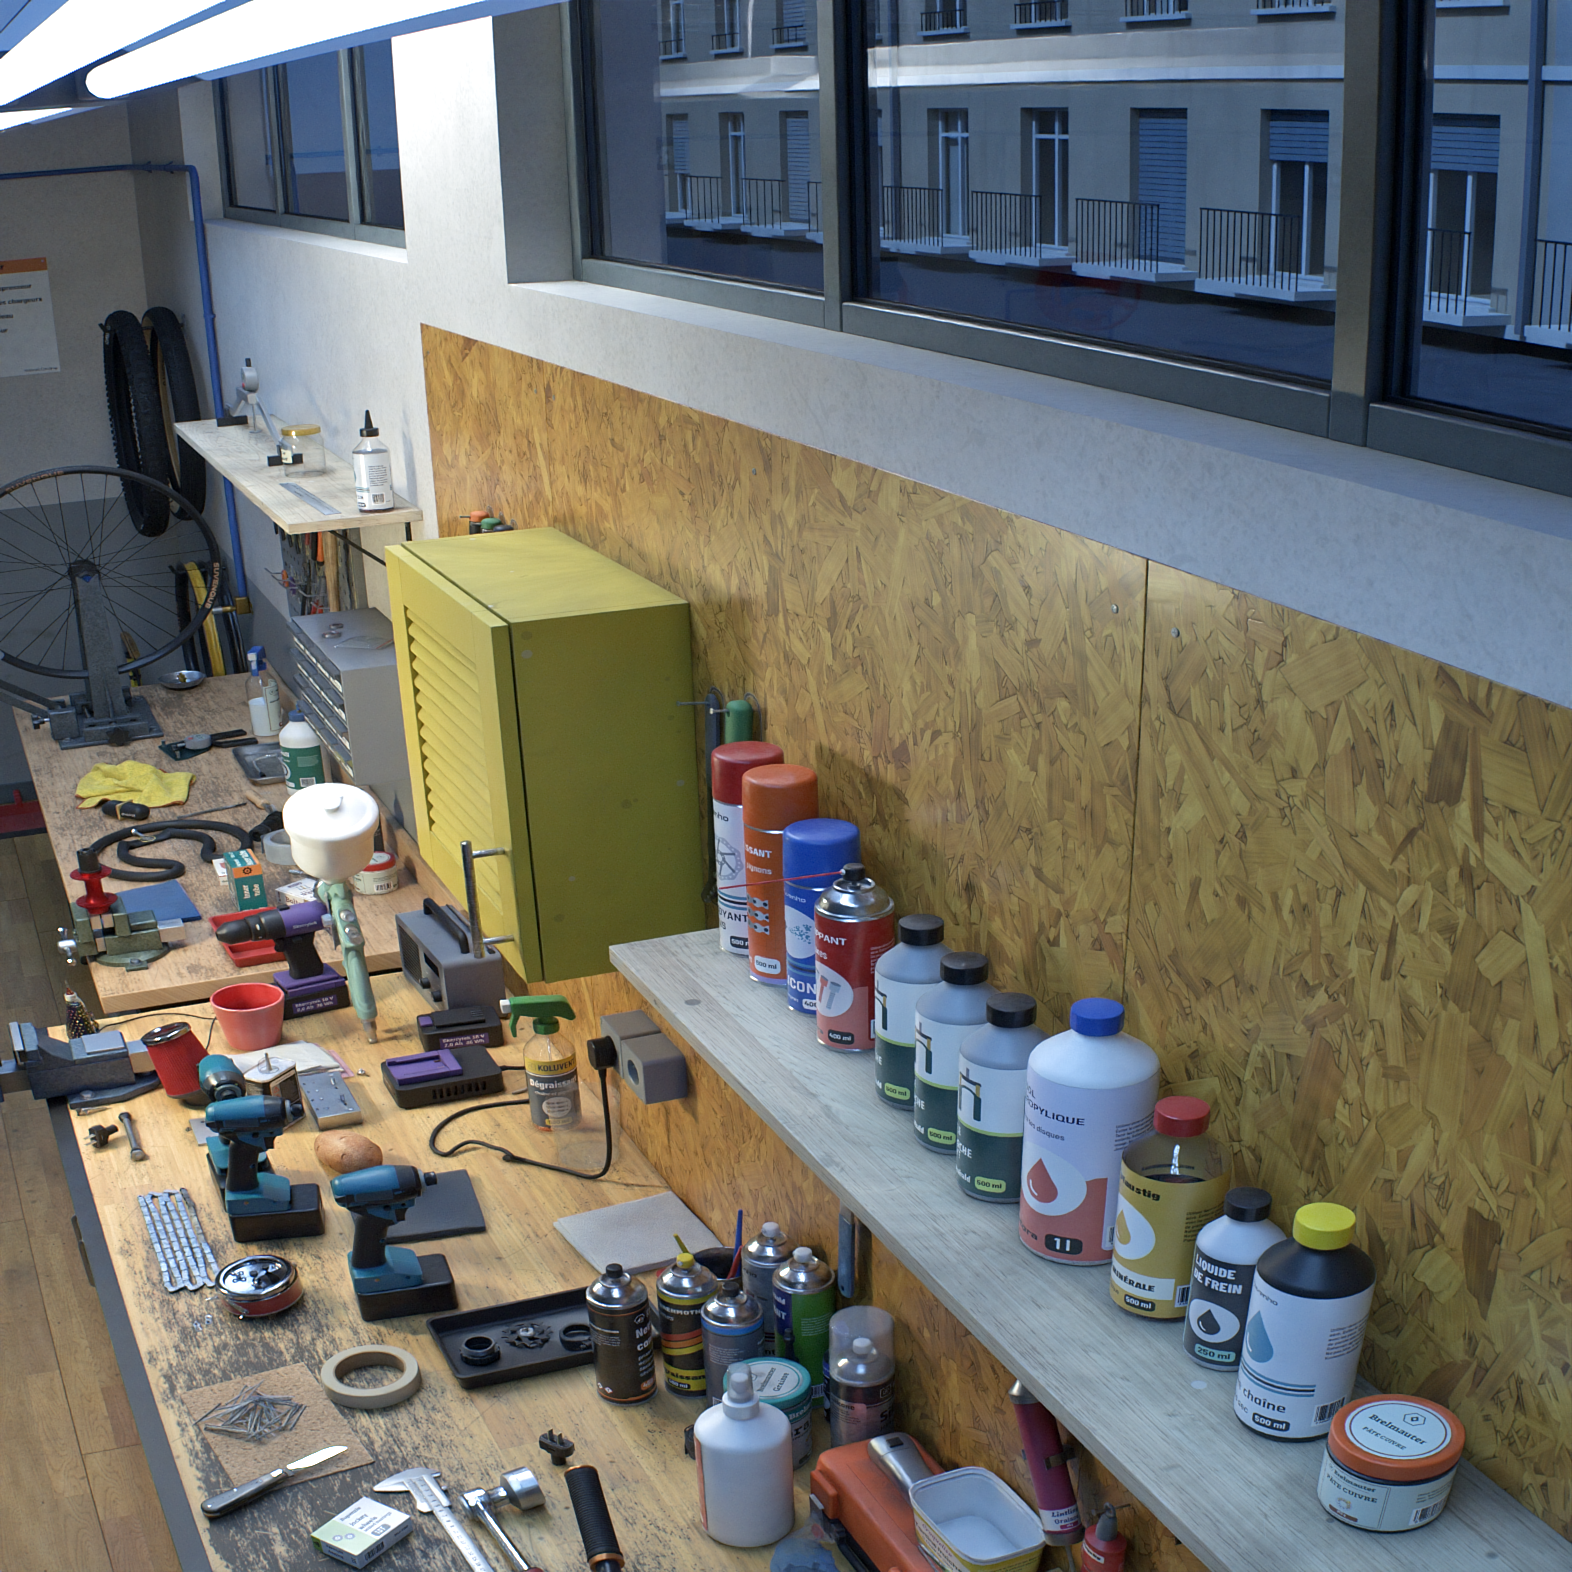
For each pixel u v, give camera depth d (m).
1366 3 1.076
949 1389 1.892
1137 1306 1.312
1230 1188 1.352
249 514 4.676
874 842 1.777
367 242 3.415
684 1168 2.539
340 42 0.903
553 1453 2.042
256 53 0.748
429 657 2.310
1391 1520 1.083
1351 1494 1.086
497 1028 3.005
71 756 4.357
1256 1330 1.161
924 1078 1.522
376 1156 2.627
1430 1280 1.160
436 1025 2.989
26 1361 3.391
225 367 4.600
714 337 1.862
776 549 1.833
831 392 1.659
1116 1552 1.578
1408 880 1.111
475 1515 1.942
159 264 5.385
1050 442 1.363
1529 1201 1.063
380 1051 3.008
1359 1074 1.190
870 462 1.623
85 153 5.531
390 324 3.016
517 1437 2.100
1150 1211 1.273
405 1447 2.082
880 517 1.624
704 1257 2.311
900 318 1.696
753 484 1.849
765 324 1.886
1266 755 1.212
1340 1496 1.094
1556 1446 1.072
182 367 4.884
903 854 1.727
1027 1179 1.381
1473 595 1.014
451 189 2.564
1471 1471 1.141
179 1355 2.244
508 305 2.436
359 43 0.886
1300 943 1.221
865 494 1.640
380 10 0.546
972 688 1.545
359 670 3.155
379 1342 2.276
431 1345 2.270
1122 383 1.414
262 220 4.285
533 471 2.476
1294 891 1.215
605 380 2.161
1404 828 1.105
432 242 2.701
